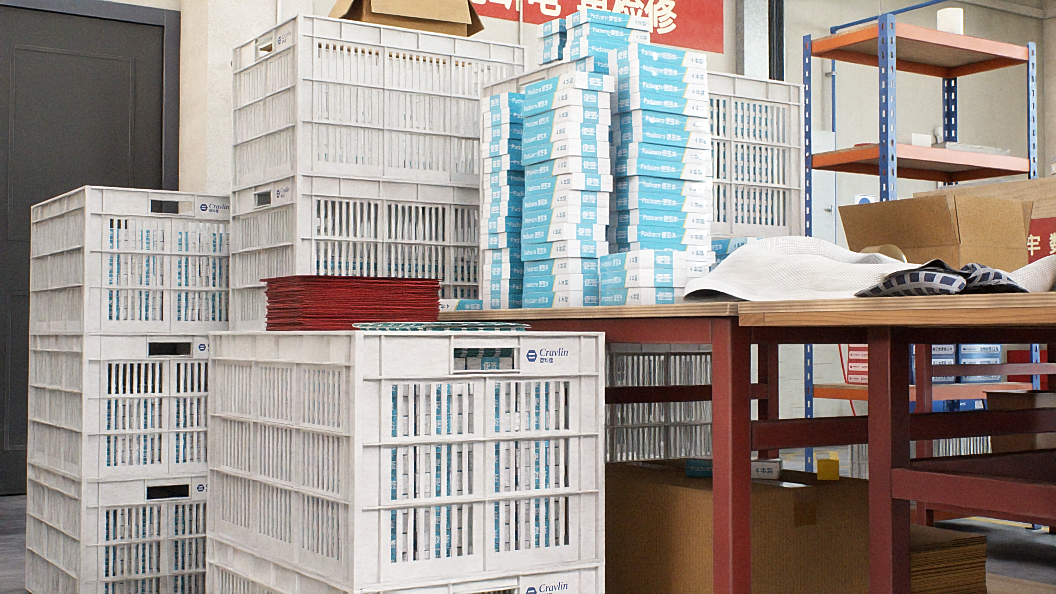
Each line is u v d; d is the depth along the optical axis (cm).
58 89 582.9
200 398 328.6
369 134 399.2
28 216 574.4
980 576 257.0
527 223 224.9
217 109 580.1
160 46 608.6
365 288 215.3
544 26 276.6
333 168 288.0
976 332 209.3
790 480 217.6
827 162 461.8
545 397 200.0
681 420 339.6
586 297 214.4
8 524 481.7
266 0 594.2
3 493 565.5
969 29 923.0
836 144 847.4
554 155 217.2
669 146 221.5
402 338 181.0
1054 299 134.4
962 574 254.1
